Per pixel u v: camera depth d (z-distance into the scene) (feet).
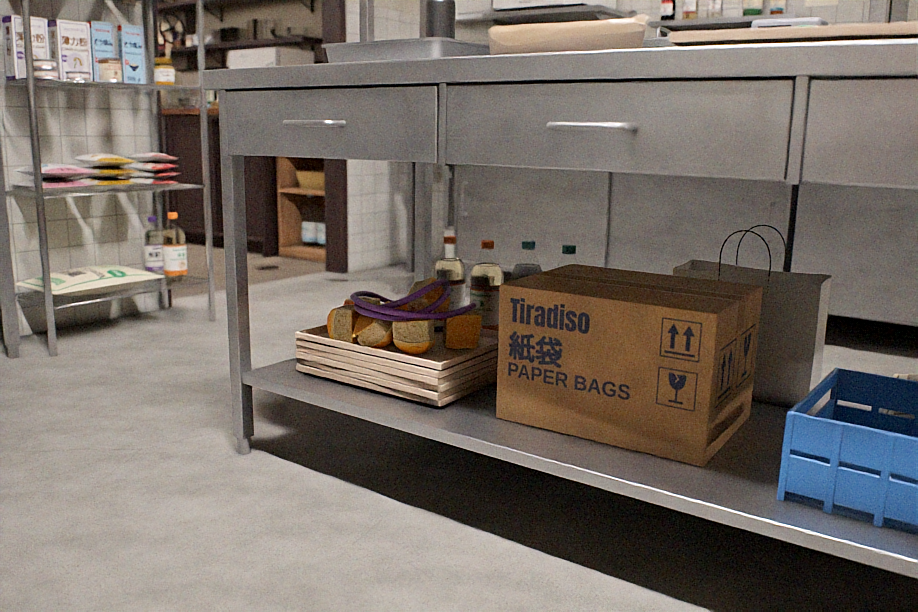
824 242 9.158
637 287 4.777
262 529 4.886
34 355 8.468
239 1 16.654
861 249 8.936
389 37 13.679
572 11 11.224
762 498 3.933
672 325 4.260
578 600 4.195
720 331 4.201
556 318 4.645
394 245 14.568
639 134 3.695
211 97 17.331
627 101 3.702
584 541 4.812
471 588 4.294
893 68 3.020
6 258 8.120
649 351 4.358
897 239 8.702
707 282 4.984
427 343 5.330
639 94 3.663
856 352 9.156
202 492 5.364
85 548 4.602
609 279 5.018
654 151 3.666
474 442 4.659
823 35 3.192
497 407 4.982
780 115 3.318
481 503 5.290
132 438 6.266
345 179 13.299
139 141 10.143
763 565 4.553
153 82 10.072
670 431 4.366
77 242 9.655
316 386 5.552
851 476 3.682
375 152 4.647
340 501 5.281
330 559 4.560
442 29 5.538
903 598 4.216
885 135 3.098
